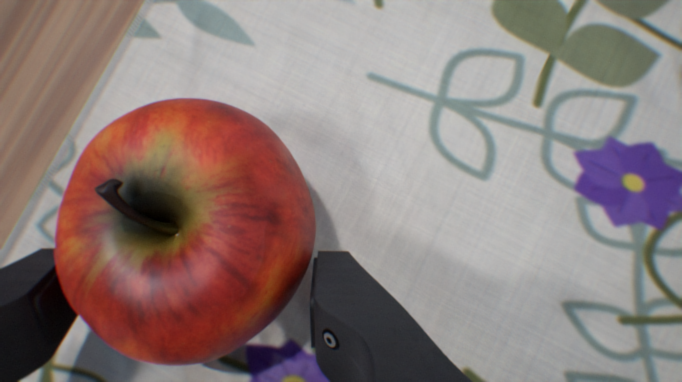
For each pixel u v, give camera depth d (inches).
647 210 6.21
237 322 4.24
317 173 6.41
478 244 6.22
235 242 4.08
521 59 6.52
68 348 6.23
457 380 3.46
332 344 4.24
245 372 6.11
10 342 4.37
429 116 6.46
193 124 4.19
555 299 6.10
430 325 6.11
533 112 6.42
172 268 4.06
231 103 6.58
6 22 6.90
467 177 6.34
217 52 6.68
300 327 6.16
